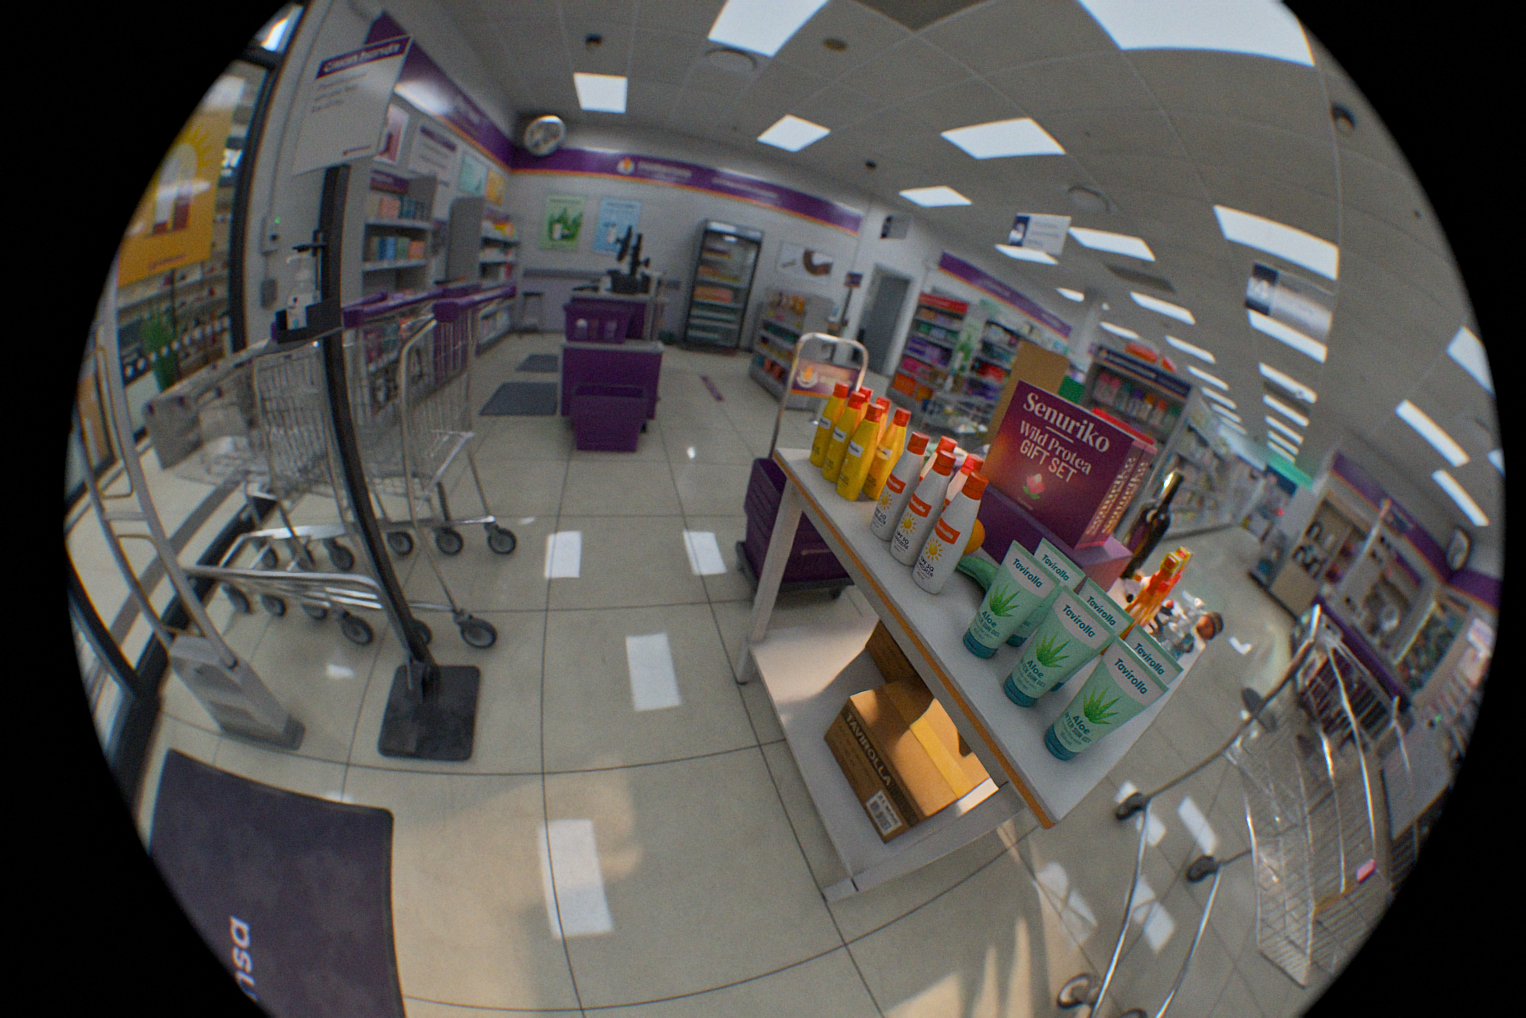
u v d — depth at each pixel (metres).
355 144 0.218
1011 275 7.265
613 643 1.233
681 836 0.784
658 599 1.456
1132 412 2.798
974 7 0.912
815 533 1.368
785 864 0.774
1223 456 3.842
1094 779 0.307
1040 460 0.601
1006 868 0.794
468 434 1.099
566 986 0.391
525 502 1.728
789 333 4.190
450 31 0.850
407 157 1.397
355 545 0.708
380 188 1.218
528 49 1.552
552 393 3.011
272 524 0.978
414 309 2.059
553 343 4.649
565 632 1.209
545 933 0.480
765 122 3.480
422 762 0.683
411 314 2.066
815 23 1.463
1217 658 1.901
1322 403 2.581
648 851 0.729
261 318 0.713
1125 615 0.346
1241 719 1.362
